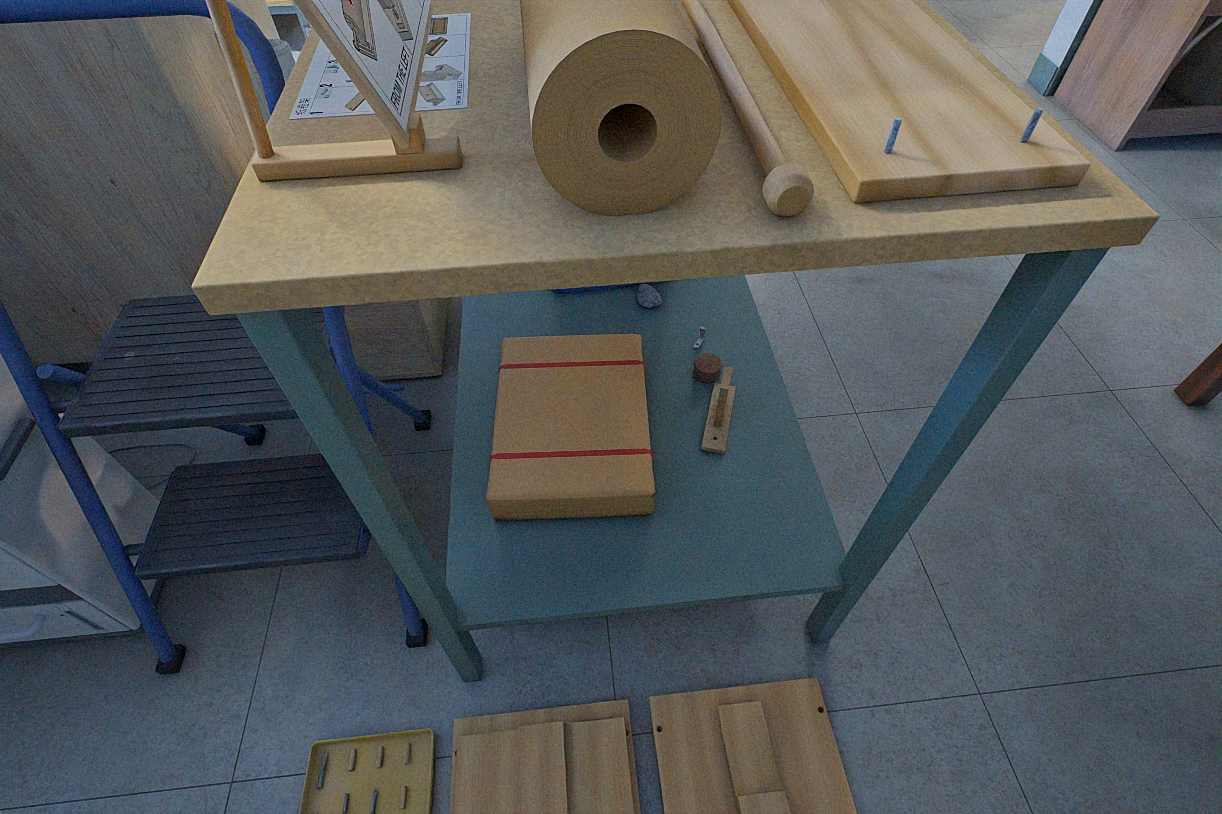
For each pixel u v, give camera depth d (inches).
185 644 44.35
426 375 59.07
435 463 53.68
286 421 56.61
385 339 55.14
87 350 54.88
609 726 39.56
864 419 56.24
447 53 24.35
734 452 43.54
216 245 17.03
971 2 115.90
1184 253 70.36
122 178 43.74
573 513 39.53
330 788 38.72
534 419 41.94
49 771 39.52
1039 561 47.72
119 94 39.67
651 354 49.37
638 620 45.16
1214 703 41.45
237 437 55.54
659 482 42.08
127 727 41.05
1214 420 55.87
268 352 18.43
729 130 20.60
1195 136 85.91
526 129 20.75
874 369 59.95
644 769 39.33
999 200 18.04
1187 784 38.60
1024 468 52.90
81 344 54.32
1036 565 47.53
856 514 50.33
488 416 45.66
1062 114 89.94
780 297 66.35
